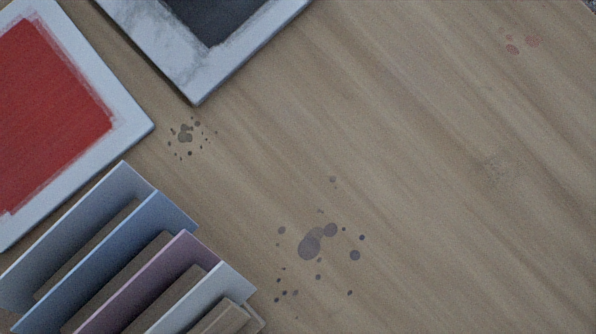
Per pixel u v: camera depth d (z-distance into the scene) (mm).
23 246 655
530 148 661
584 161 659
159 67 660
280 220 656
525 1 676
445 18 675
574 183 657
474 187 658
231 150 663
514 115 664
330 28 675
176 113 667
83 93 660
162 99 669
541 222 654
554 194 656
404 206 656
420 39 673
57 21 668
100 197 567
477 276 649
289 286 649
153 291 566
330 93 668
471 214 655
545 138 662
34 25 668
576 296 646
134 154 663
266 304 648
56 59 664
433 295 647
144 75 671
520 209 655
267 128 665
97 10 679
